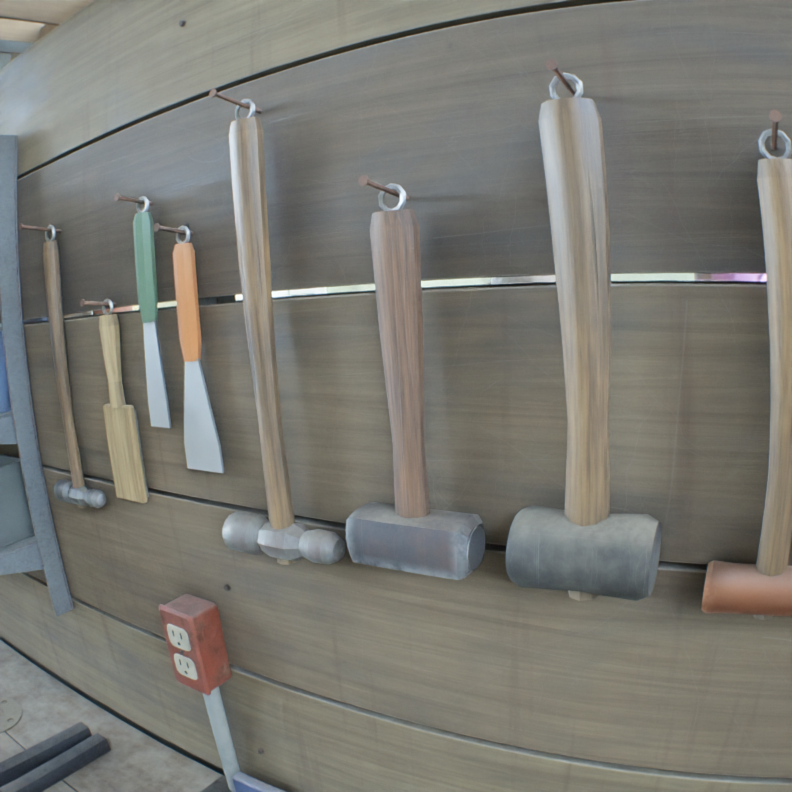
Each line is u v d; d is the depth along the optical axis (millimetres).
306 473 596
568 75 383
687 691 447
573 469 427
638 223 413
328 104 515
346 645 613
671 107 383
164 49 599
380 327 494
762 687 413
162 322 659
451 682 559
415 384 490
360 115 503
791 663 399
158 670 799
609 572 405
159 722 836
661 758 465
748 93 352
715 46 355
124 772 764
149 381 665
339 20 494
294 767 699
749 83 350
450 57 455
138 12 612
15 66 760
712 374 406
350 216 525
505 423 491
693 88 372
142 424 706
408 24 465
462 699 557
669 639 450
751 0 331
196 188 605
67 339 760
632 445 444
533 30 418
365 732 626
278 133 545
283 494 580
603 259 394
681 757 455
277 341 585
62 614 918
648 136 396
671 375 421
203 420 632
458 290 491
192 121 594
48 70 714
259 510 648
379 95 491
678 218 398
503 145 450
